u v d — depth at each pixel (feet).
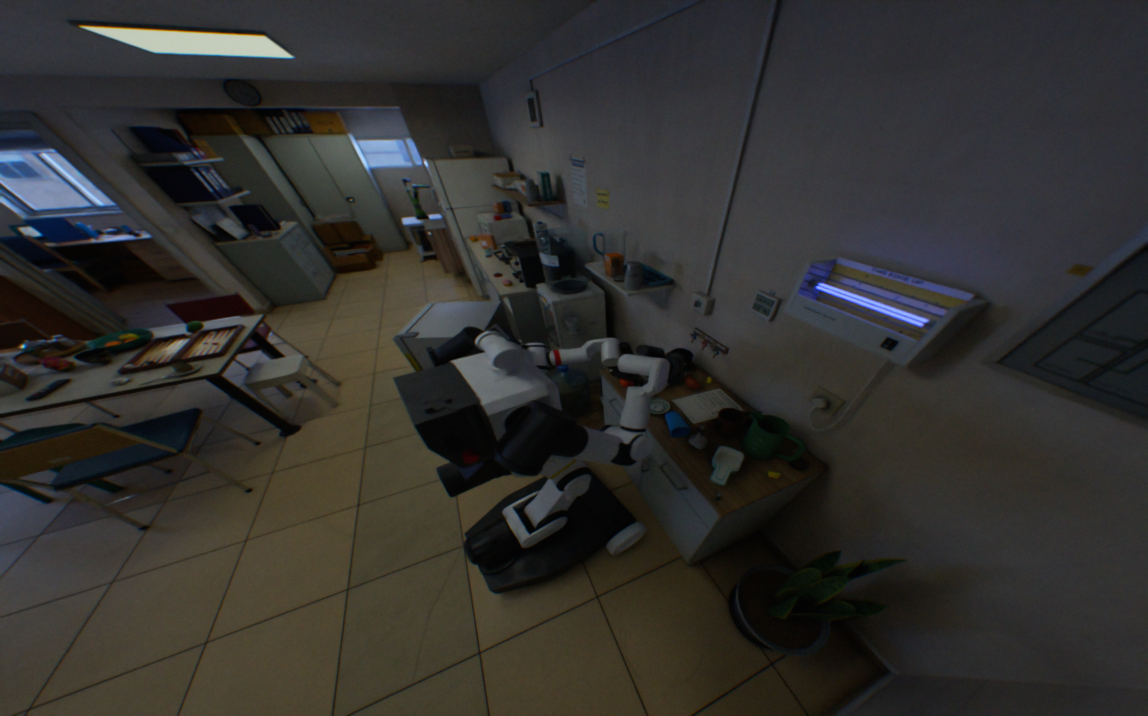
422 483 6.030
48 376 5.527
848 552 3.613
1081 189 1.496
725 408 3.711
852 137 2.187
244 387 8.490
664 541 5.091
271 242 11.195
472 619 4.317
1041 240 1.651
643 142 4.123
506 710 3.627
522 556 4.507
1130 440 1.636
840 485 3.366
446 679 3.843
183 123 11.745
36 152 12.660
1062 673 2.257
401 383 2.376
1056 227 1.596
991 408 2.068
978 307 1.890
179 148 9.874
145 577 4.812
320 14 4.146
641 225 4.873
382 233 17.521
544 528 4.359
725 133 3.032
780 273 3.065
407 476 6.161
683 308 4.703
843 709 3.423
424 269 15.825
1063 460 1.870
